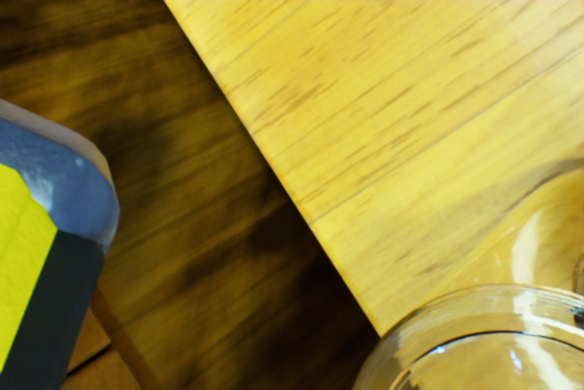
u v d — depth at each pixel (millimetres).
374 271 269
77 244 58
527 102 241
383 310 271
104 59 330
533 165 244
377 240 267
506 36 239
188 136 340
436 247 260
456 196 254
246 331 318
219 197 337
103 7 341
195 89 354
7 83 297
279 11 262
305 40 261
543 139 241
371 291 271
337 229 271
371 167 262
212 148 346
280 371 320
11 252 54
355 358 346
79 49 324
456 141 251
